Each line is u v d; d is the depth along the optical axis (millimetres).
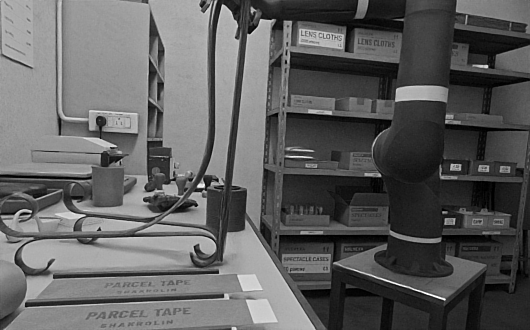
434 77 717
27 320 267
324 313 2089
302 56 2256
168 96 2367
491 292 2551
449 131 2825
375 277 882
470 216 2463
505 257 2954
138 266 460
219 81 2423
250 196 2557
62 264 452
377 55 2232
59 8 1445
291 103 2171
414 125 734
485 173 2448
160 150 1282
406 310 2187
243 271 462
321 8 877
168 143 2401
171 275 372
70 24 1481
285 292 403
